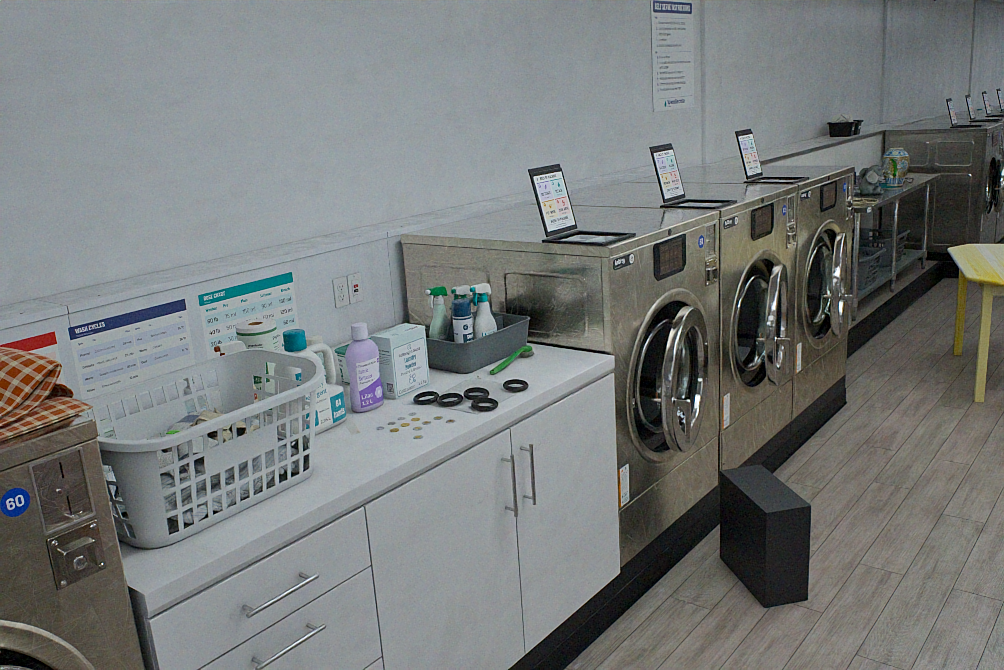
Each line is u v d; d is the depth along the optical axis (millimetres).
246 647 1987
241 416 1999
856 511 4056
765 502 3345
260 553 1985
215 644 1920
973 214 8021
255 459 2142
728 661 3081
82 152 2831
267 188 3407
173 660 1840
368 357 2686
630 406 3256
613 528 3250
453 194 4245
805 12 7435
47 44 2704
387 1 3772
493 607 2717
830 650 3098
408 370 2839
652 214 3680
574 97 4936
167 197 3083
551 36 4705
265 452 2171
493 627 2729
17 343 2528
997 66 14011
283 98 3415
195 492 1972
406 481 2359
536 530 2853
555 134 4836
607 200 4208
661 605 3441
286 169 3466
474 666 2676
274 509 2104
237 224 3320
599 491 3138
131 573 1852
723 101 6404
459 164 4254
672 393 3214
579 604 3122
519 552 2792
